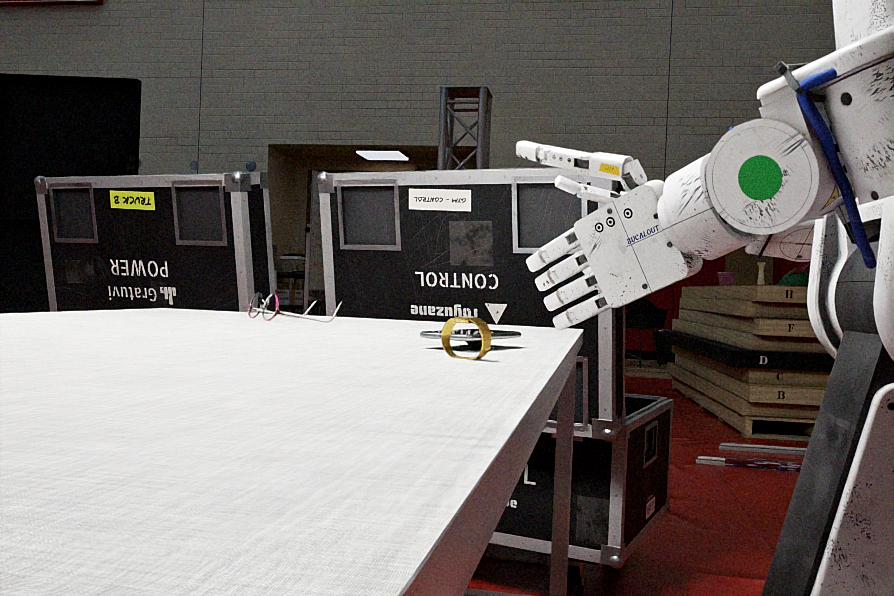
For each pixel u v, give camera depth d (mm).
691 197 596
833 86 516
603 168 670
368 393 524
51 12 11646
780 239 1033
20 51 11735
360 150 11076
